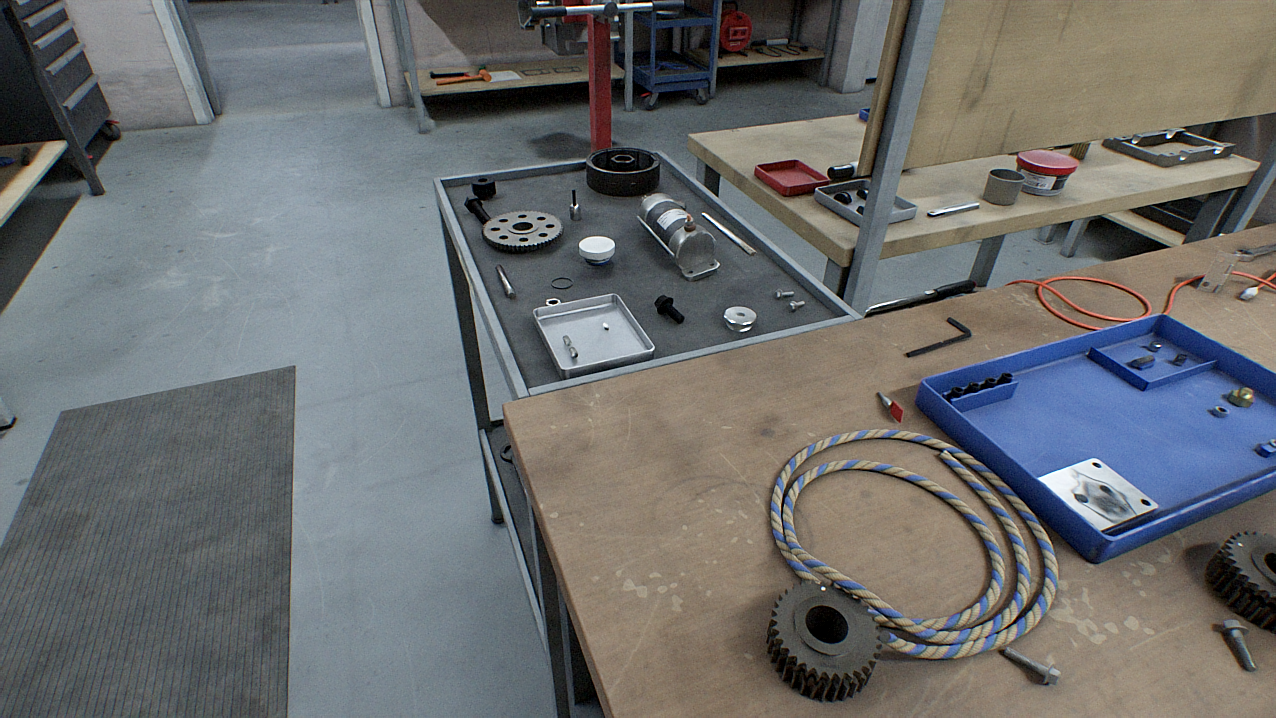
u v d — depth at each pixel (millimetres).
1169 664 431
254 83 4812
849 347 712
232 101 4450
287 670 1334
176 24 3780
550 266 928
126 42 3715
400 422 1932
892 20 735
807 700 410
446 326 2334
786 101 4626
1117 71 900
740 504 535
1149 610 463
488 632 1410
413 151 3732
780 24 5088
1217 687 420
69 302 2426
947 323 752
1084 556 495
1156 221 2606
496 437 1456
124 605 1445
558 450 581
